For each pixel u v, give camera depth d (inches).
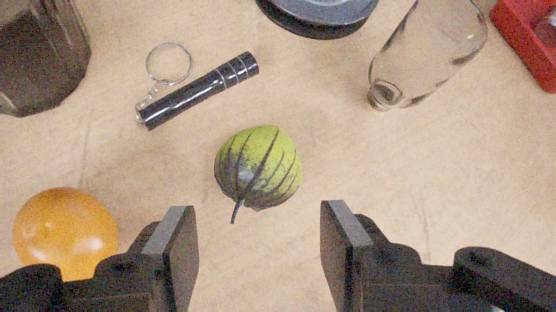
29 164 8.05
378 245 3.24
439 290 2.12
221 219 8.57
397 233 9.27
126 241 8.01
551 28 11.74
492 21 12.33
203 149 9.00
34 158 8.11
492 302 2.51
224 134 9.21
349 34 10.74
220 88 9.08
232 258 8.35
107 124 8.72
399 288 2.18
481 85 11.36
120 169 8.46
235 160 7.39
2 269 7.22
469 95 11.12
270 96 9.76
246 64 9.19
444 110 10.73
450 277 2.99
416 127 10.34
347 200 9.29
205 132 9.14
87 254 6.20
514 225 10.03
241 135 7.71
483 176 10.31
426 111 10.58
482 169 10.37
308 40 10.54
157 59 9.49
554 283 2.36
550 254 9.99
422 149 10.16
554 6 12.36
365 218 4.42
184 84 9.42
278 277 8.41
